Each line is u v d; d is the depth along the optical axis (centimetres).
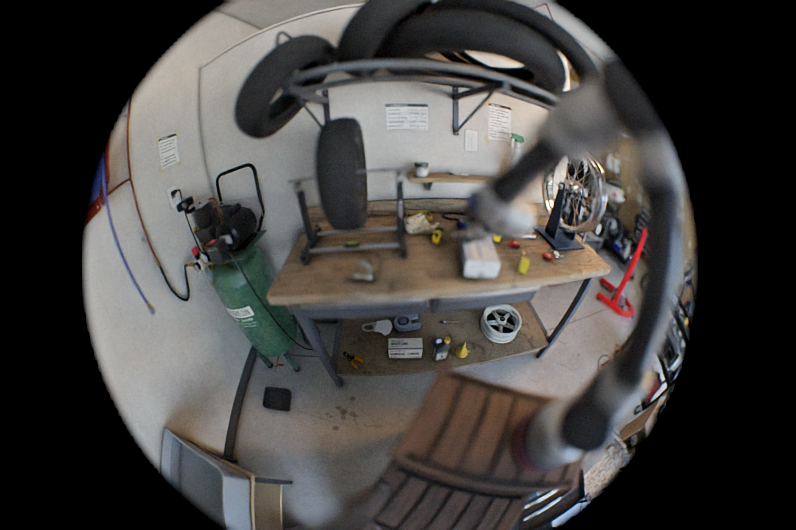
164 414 33.0
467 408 37.6
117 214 23.9
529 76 46.4
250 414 96.8
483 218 38.3
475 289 66.8
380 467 78.8
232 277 81.5
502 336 119.2
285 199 106.0
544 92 37.4
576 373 102.2
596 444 9.4
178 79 29.7
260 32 41.0
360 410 109.3
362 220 68.9
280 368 130.6
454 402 40.0
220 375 90.0
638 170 7.4
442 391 41.8
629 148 165.9
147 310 44.5
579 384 93.9
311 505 52.5
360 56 35.4
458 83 54.8
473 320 137.1
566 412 17.9
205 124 69.0
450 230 96.5
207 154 81.0
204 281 91.8
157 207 51.5
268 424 94.0
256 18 48.4
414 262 77.8
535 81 37.9
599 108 8.5
